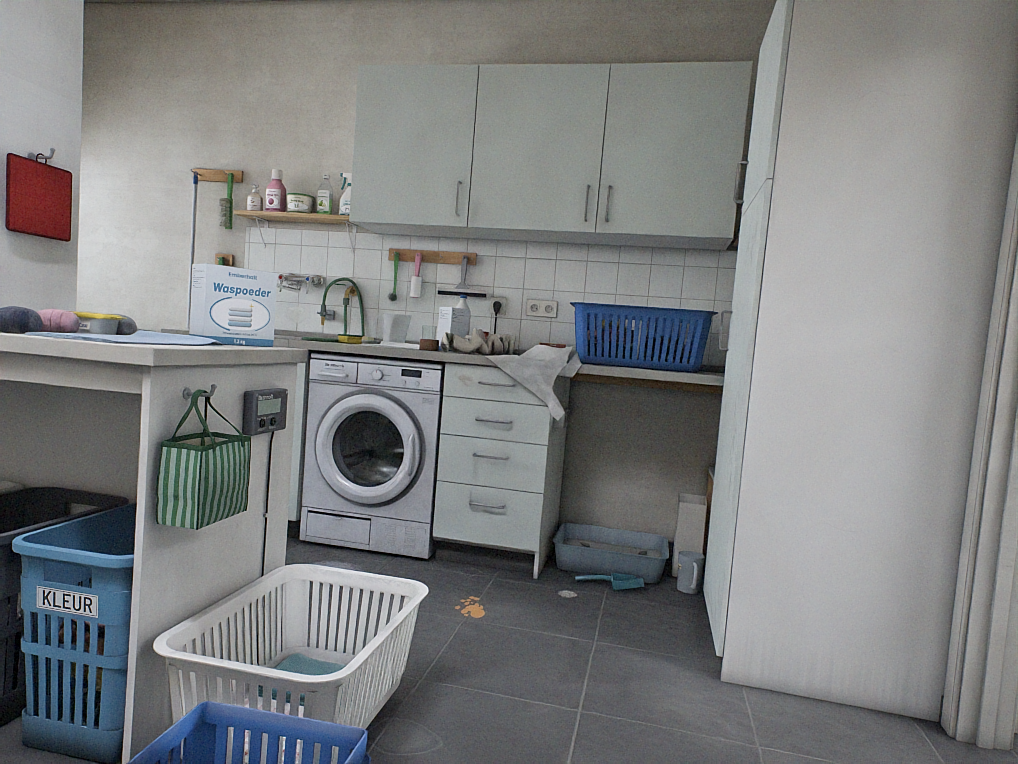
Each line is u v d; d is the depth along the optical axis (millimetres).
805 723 1907
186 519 1424
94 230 3919
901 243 1940
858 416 1986
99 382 1434
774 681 2073
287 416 1929
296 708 1373
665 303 3259
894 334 1955
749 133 3150
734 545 2078
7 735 1591
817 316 1996
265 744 1404
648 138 2909
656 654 2252
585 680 2038
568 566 2998
